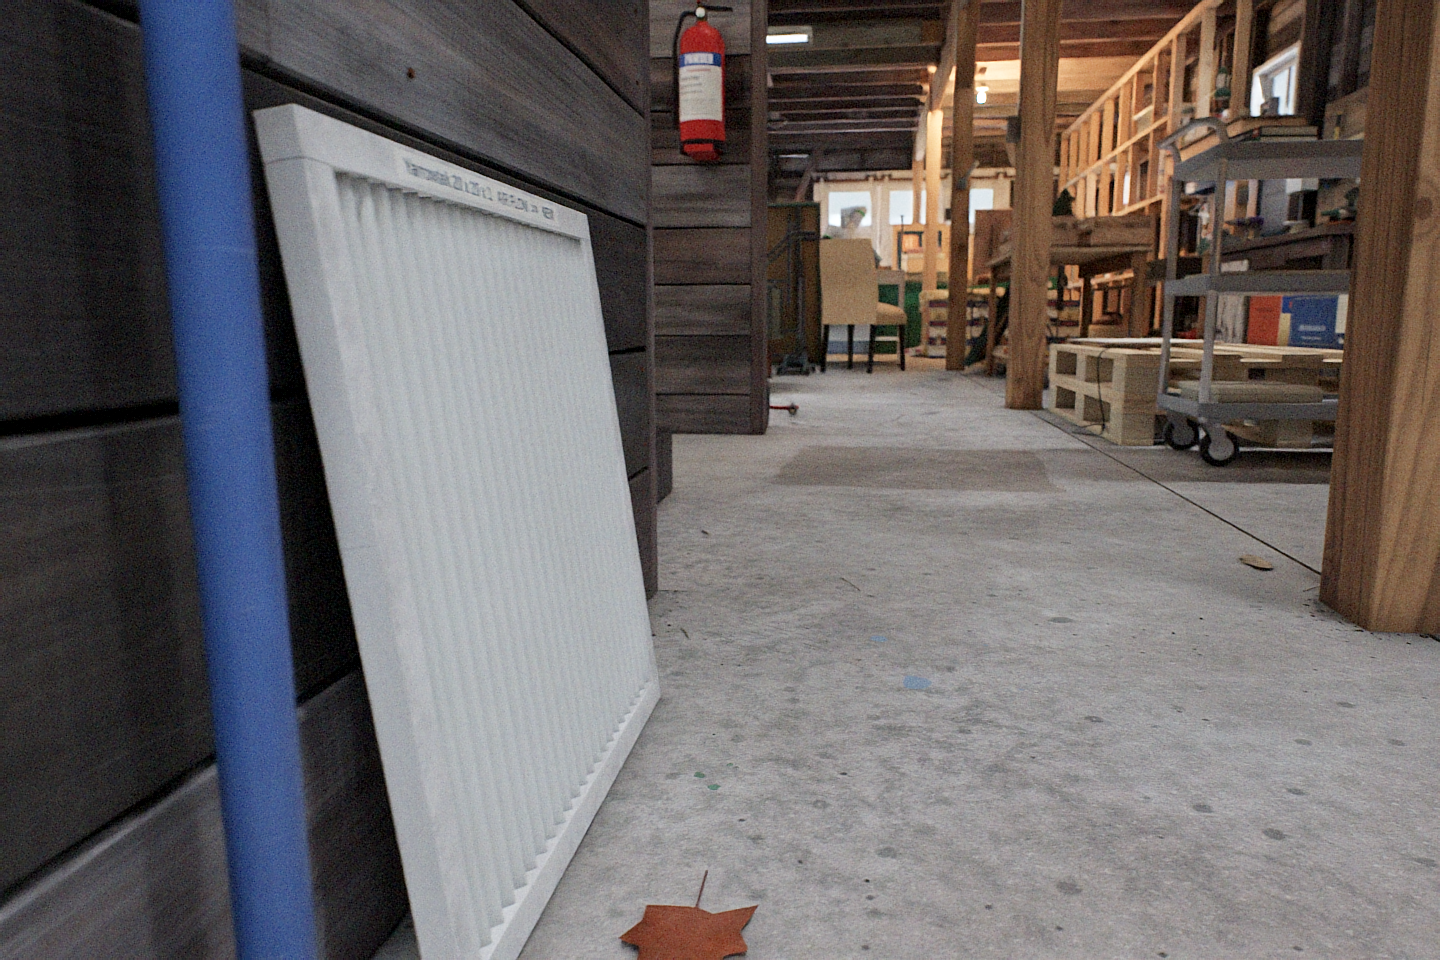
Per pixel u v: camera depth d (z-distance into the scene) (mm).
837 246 7160
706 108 3044
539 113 866
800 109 12368
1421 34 1132
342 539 494
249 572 377
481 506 634
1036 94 4065
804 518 1934
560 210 862
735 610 1320
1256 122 7110
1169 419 2928
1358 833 743
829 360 9662
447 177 626
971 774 841
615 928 629
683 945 609
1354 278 1276
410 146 627
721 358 3329
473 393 643
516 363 721
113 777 387
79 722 370
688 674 1082
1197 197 8915
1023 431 3439
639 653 979
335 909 554
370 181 540
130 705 396
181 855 427
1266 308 3818
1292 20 7575
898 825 757
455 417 607
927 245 10923
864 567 1549
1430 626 1213
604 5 1071
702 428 3379
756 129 3194
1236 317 6641
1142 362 2985
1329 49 6930
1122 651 1153
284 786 395
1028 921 635
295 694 511
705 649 1164
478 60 732
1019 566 1552
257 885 395
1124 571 1520
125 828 396
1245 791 810
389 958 600
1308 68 7184
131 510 394
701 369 3345
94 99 371
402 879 636
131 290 391
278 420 492
